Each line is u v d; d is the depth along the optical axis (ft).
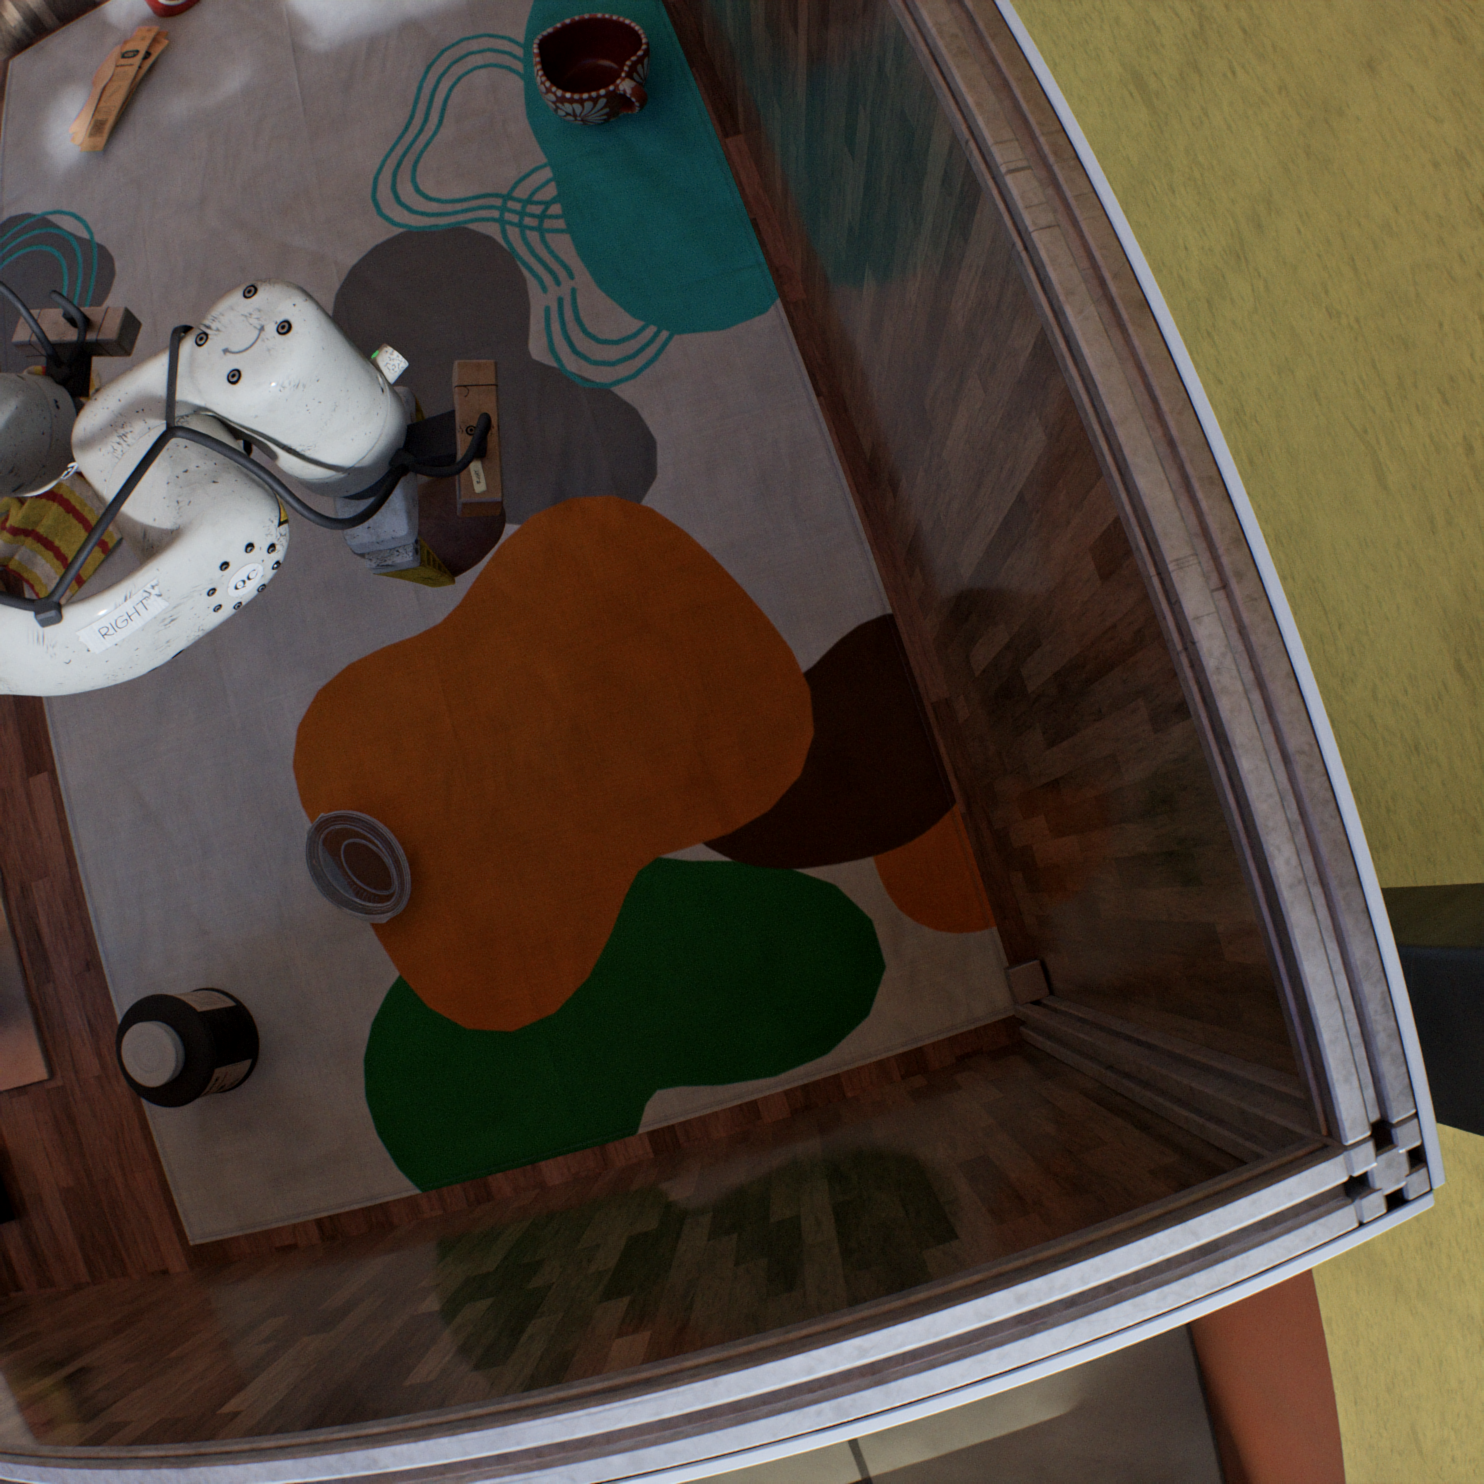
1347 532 2.209
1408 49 1.385
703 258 3.611
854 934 3.388
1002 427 2.125
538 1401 1.310
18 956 3.442
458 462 2.276
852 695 3.457
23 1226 3.371
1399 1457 2.870
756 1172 2.740
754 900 3.407
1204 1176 1.654
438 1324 2.131
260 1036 3.411
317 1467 1.247
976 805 3.417
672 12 3.723
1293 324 2.125
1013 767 2.929
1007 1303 1.247
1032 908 3.208
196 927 3.450
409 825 3.460
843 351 3.323
